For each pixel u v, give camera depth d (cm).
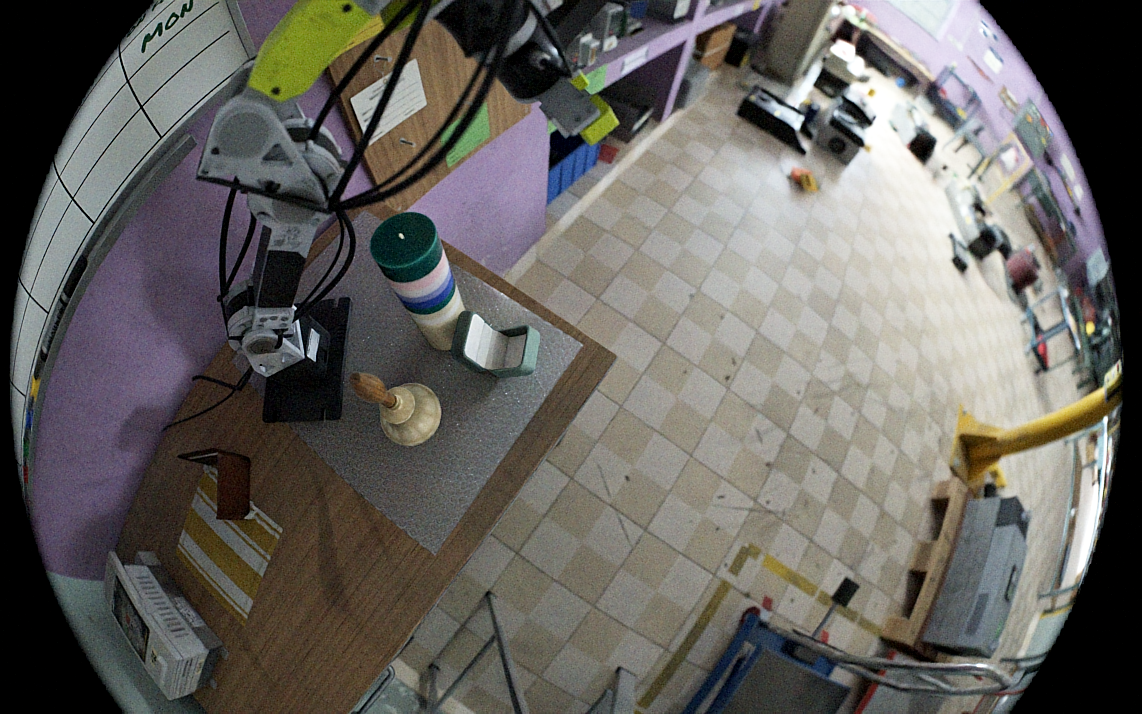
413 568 40.8
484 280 53.3
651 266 151.1
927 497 128.4
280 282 29.4
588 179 151.2
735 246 158.8
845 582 93.1
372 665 36.2
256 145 16.8
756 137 189.0
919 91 259.7
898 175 202.8
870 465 131.5
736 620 110.9
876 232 175.7
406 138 55.8
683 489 124.4
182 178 27.9
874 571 117.4
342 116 44.0
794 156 187.7
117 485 33.8
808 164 187.0
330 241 53.9
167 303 34.8
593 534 118.0
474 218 94.3
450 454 45.5
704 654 106.7
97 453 28.5
